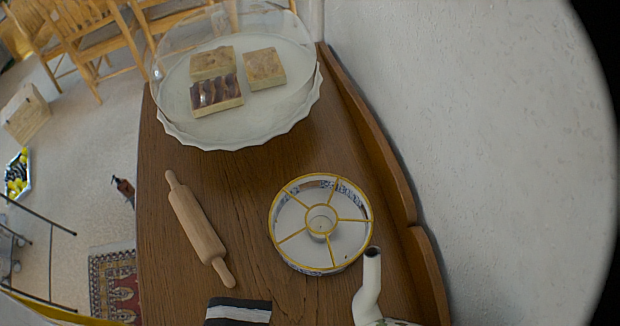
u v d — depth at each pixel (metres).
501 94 0.207
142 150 0.591
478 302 0.293
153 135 0.607
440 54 0.284
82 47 1.555
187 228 0.464
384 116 0.497
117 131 1.771
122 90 1.961
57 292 1.282
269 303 0.434
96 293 1.278
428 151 0.375
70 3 1.152
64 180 1.633
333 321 0.417
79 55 1.547
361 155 0.546
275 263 0.467
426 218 0.419
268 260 0.470
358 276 0.446
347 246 0.463
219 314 0.414
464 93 0.264
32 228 1.483
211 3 1.551
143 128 0.619
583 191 0.129
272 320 0.425
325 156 0.550
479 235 0.286
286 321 0.423
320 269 0.402
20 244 1.393
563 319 0.144
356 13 0.476
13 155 1.822
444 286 0.384
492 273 0.263
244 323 0.412
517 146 0.203
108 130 1.786
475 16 0.203
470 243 0.306
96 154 1.701
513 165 0.213
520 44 0.162
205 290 0.452
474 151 0.272
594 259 0.116
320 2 0.629
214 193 0.532
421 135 0.384
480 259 0.287
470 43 0.226
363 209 0.497
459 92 0.272
